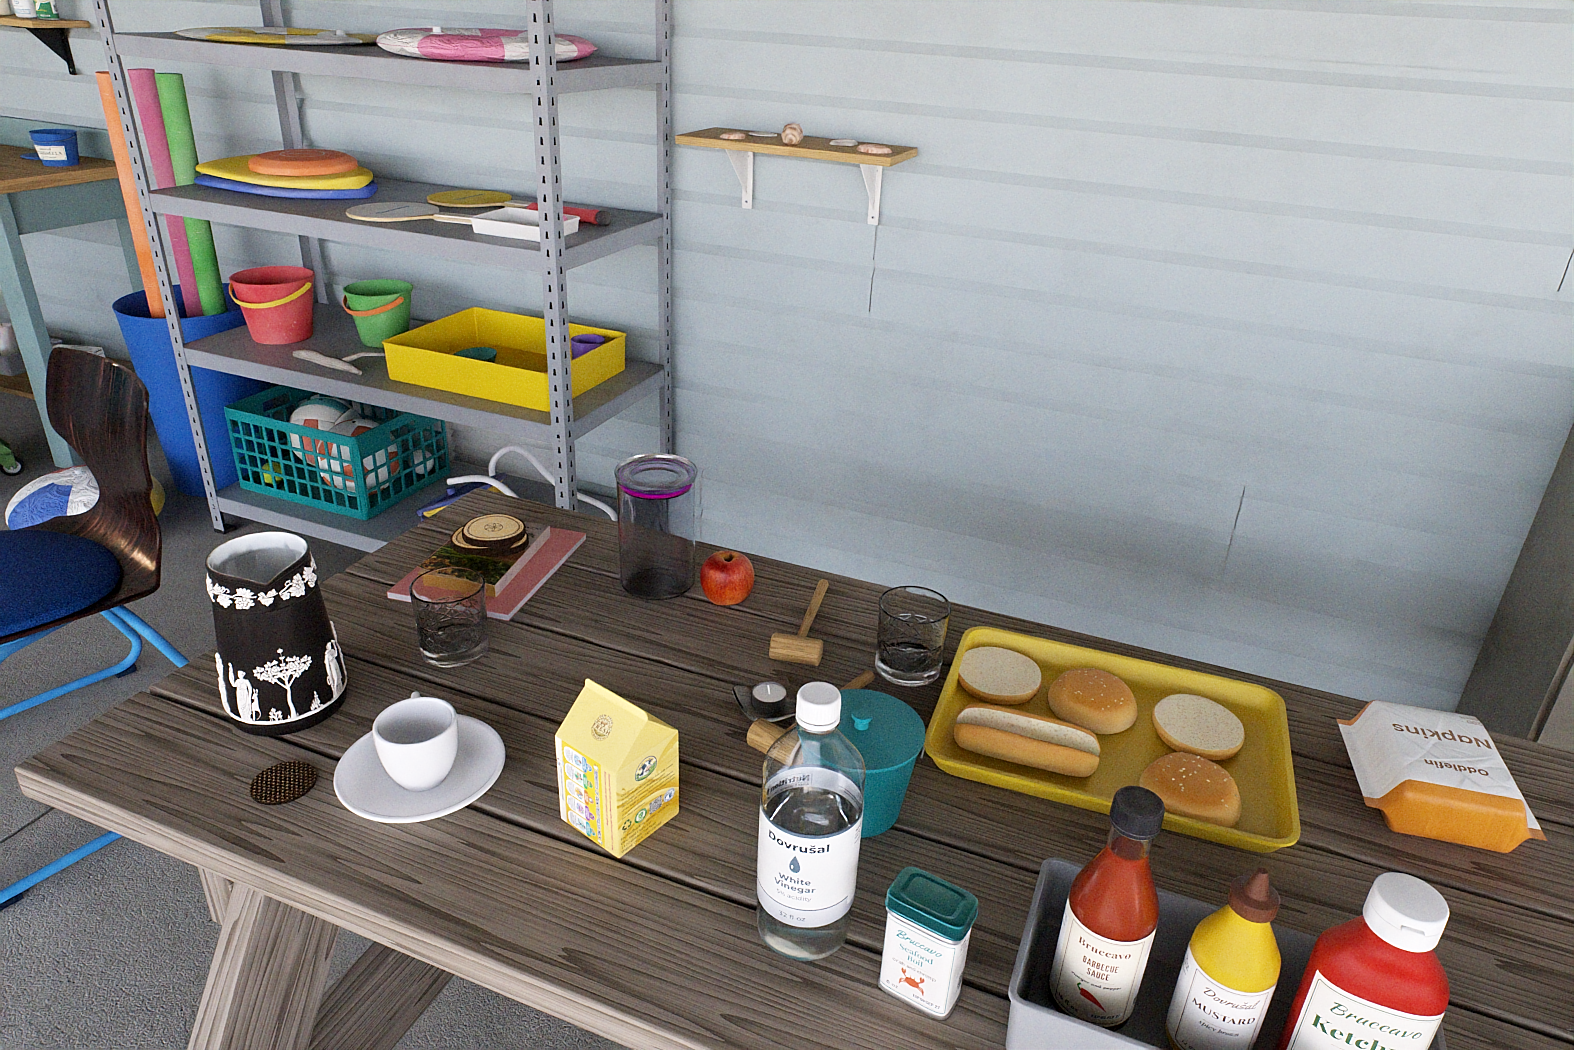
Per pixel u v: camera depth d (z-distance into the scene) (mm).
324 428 2980
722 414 2815
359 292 2827
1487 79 1923
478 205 2562
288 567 1037
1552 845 1039
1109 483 2490
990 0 2164
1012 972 871
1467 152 1979
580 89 2142
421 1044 1593
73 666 2388
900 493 2710
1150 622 2595
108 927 1757
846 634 1318
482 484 2774
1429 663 2378
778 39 2365
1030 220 2313
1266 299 2198
